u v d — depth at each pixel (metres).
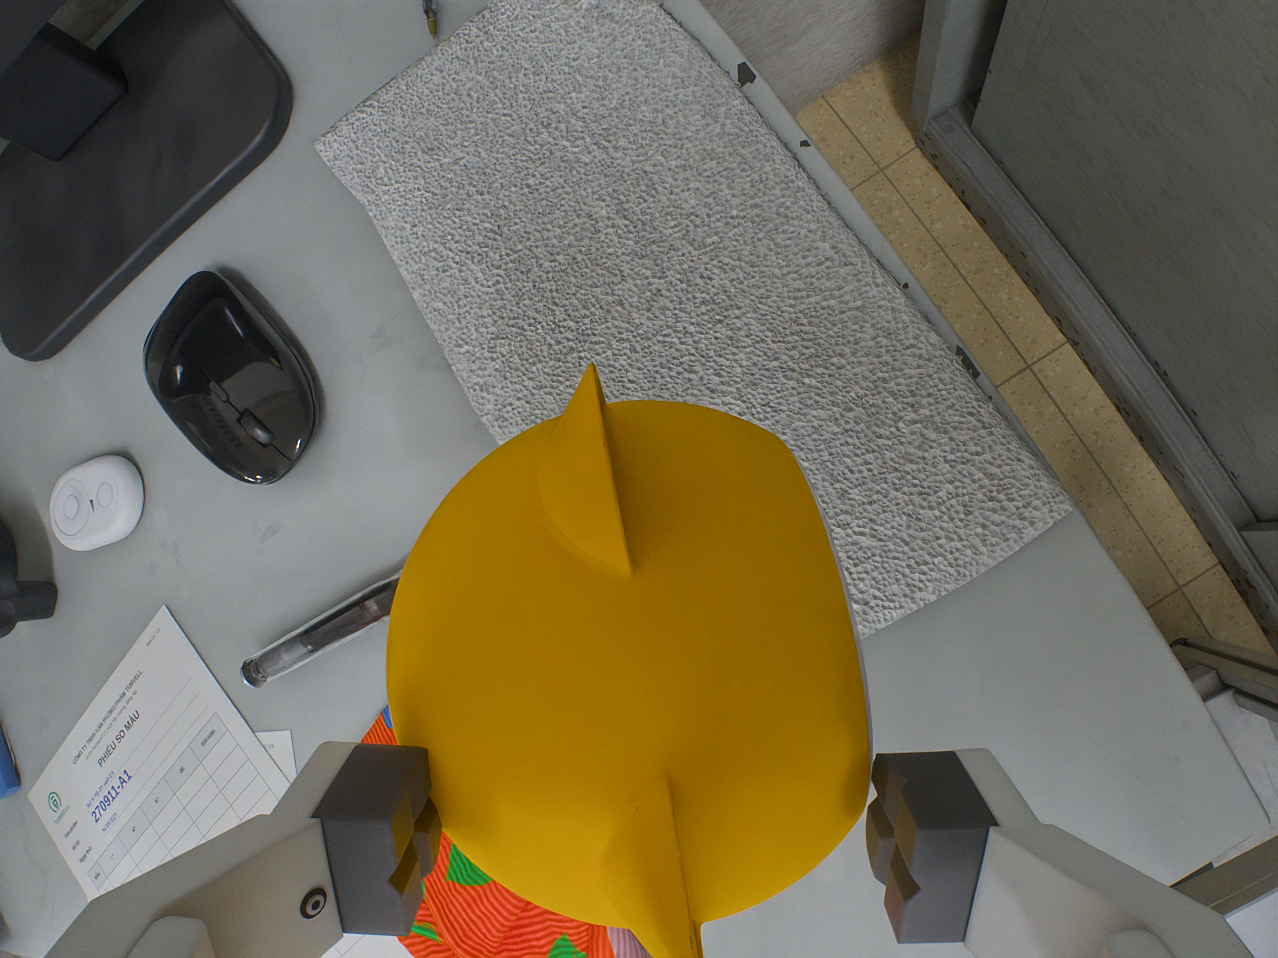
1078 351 0.812
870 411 0.245
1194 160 0.483
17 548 0.353
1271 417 0.567
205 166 0.322
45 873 0.334
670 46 0.276
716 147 0.267
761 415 0.254
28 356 0.347
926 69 0.710
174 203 0.326
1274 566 0.645
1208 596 0.766
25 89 0.306
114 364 0.343
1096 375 0.804
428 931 0.259
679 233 0.268
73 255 0.342
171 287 0.337
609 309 0.273
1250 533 0.658
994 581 0.236
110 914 0.062
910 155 0.889
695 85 0.272
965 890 0.081
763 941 0.245
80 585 0.338
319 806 0.082
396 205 0.298
